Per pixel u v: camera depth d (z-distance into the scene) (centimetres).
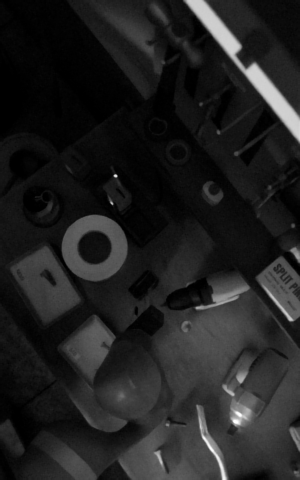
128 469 169.3
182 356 172.3
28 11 236.2
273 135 99.9
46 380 260.2
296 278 135.0
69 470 124.6
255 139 91.9
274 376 145.5
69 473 124.5
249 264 139.2
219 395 171.3
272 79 54.1
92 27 166.5
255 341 172.7
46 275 172.4
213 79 106.7
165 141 141.9
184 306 150.7
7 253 174.9
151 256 175.0
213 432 170.3
